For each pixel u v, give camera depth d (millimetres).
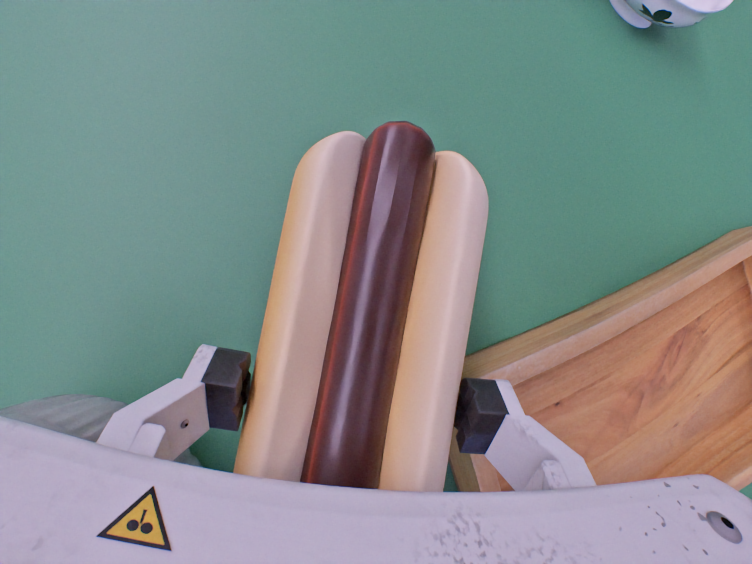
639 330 226
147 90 206
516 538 59
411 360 110
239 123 212
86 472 55
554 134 241
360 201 111
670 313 232
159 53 209
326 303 112
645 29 268
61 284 190
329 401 104
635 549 57
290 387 103
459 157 110
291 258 107
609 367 220
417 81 230
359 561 53
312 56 222
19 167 190
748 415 228
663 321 230
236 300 204
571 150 241
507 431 101
